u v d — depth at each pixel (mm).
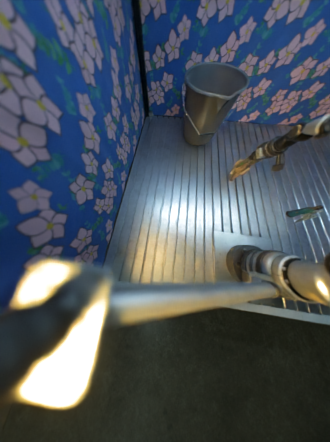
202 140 647
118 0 356
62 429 796
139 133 722
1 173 156
